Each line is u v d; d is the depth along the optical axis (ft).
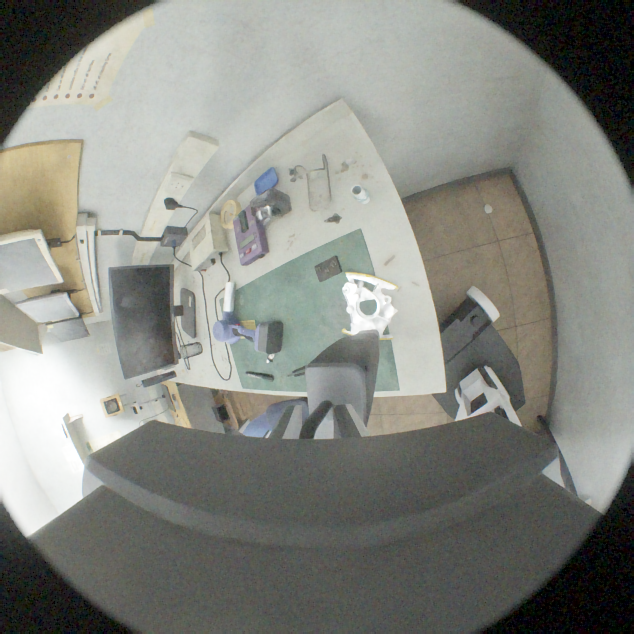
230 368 2.476
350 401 0.357
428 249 3.050
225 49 0.381
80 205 0.939
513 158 1.367
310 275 1.565
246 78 0.664
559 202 0.886
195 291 2.791
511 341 2.376
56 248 1.070
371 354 0.523
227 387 2.668
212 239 1.949
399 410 3.819
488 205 2.171
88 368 3.853
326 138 1.243
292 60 0.581
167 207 1.508
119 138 0.654
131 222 1.661
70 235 1.105
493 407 1.393
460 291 2.850
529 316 2.114
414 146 1.601
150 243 2.134
